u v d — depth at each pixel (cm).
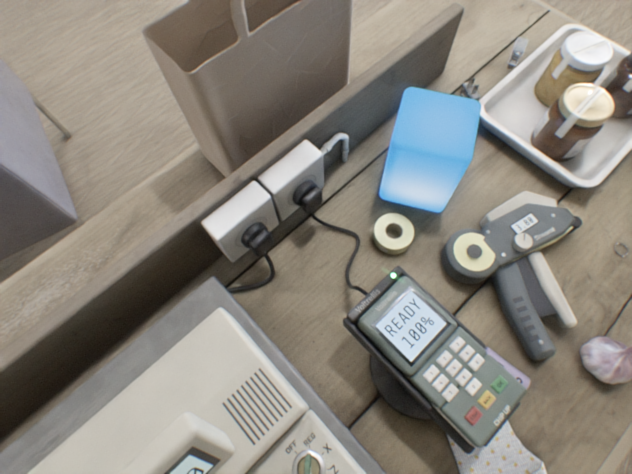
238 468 32.3
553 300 52.0
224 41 53.7
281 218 55.9
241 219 48.0
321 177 55.9
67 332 44.5
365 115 60.8
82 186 171.8
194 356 36.8
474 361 41.6
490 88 70.2
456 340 42.6
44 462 34.1
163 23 45.8
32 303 56.8
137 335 54.6
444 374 41.5
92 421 35.3
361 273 57.3
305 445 35.5
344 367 52.2
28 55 204.2
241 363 35.6
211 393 34.7
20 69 200.5
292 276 57.4
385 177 56.5
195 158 66.0
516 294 52.1
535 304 52.3
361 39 75.8
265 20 56.2
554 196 61.3
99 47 205.1
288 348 53.4
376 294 45.6
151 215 62.0
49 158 134.1
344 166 64.5
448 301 55.3
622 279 55.9
